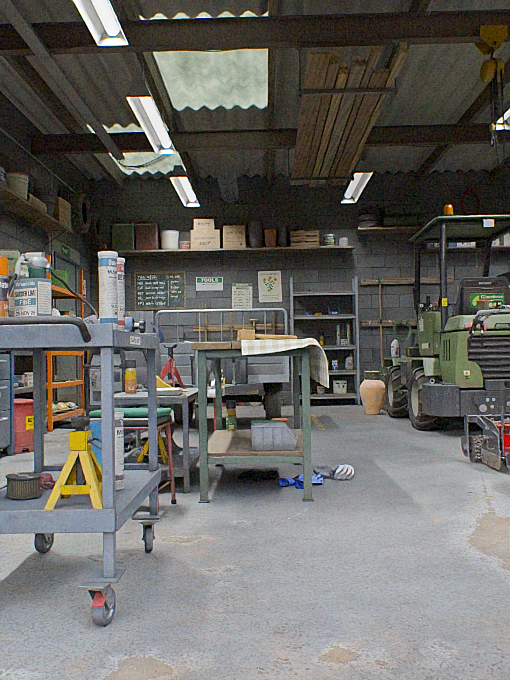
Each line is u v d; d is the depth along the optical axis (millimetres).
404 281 9620
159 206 9764
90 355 5088
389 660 1545
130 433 5158
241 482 3763
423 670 1493
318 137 5920
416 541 2519
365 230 9401
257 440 3360
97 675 1498
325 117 5425
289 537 2606
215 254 9729
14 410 5083
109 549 1762
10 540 2637
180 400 3497
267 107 6932
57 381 7157
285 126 7741
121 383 5059
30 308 2006
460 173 9683
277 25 4884
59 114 6712
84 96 6703
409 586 2033
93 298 9750
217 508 3128
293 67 6119
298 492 3460
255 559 2332
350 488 3538
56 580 2148
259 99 6815
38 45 4712
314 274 9691
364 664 1527
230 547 2484
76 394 8935
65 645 1658
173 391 3539
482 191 9670
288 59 5997
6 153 6644
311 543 2517
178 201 9760
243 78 6286
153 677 1484
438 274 9653
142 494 2108
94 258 9766
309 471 3250
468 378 5524
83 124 7542
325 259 9693
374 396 7804
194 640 1674
